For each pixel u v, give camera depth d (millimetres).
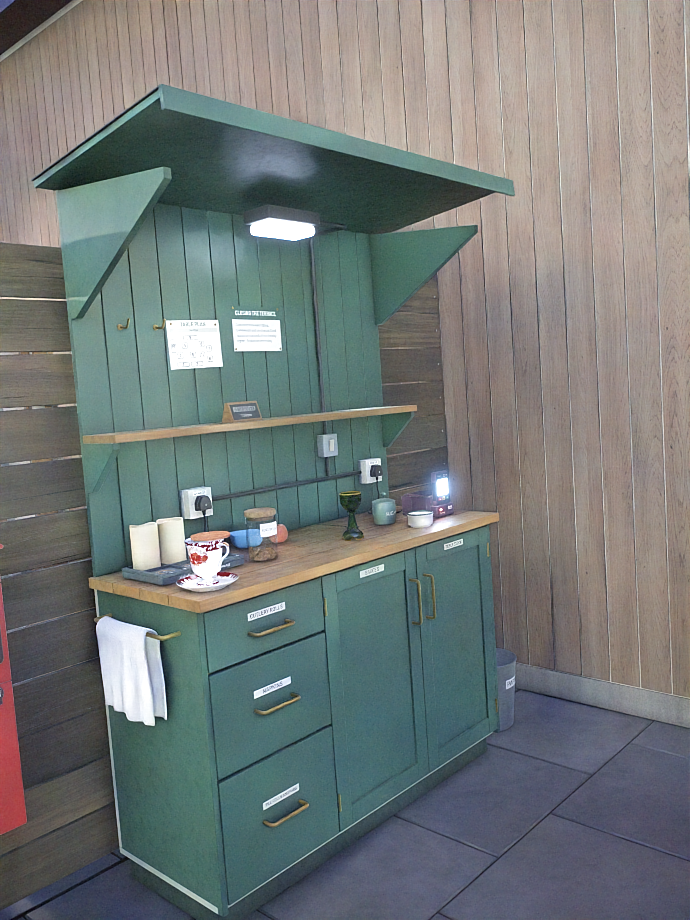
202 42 4513
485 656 2874
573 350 3205
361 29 3745
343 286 2987
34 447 2216
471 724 2825
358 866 2319
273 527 2302
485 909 2092
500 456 3490
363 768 2402
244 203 2506
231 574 2085
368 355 3094
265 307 2703
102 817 2380
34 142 5895
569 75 3091
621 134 2981
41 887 2242
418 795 2675
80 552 2321
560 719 3214
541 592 3426
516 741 3046
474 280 3480
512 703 3165
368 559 2350
